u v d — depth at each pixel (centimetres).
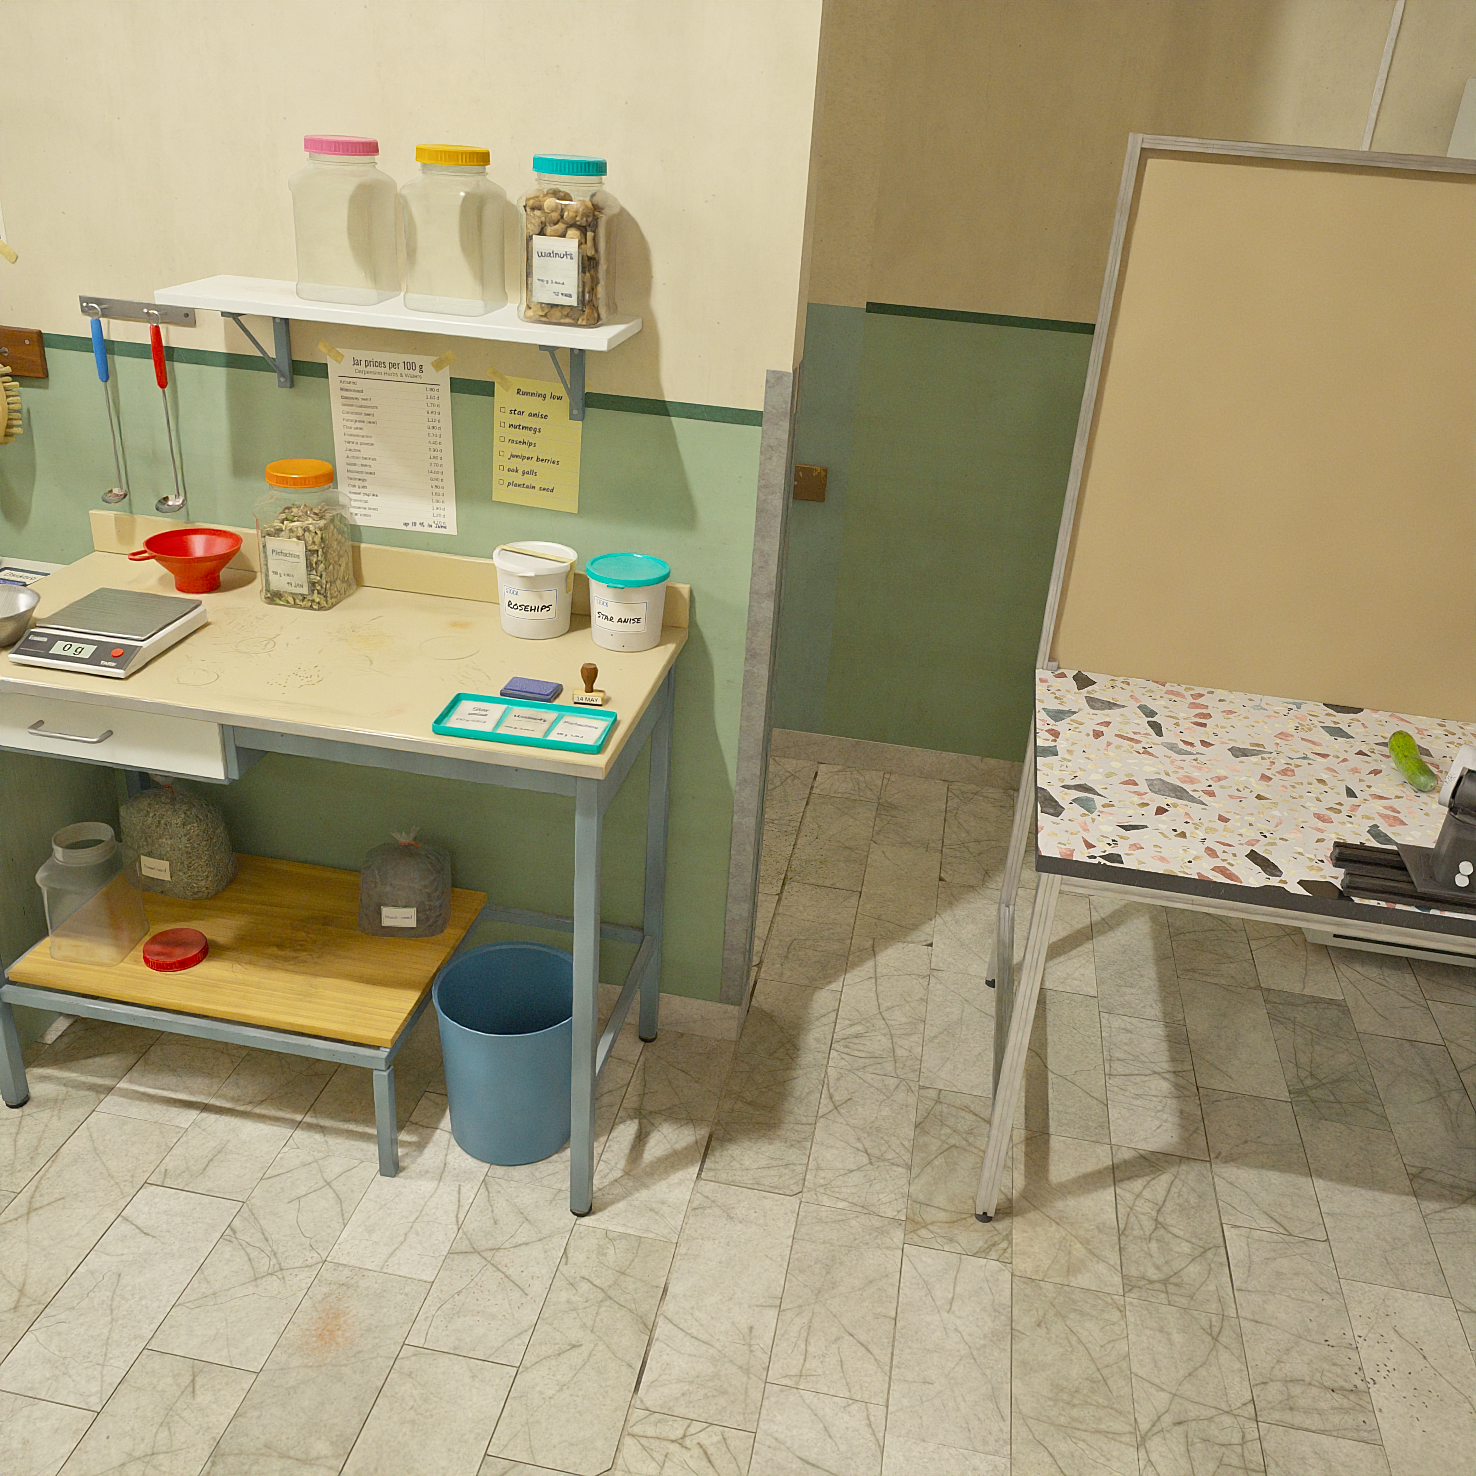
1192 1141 252.0
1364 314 225.8
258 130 210.4
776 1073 261.1
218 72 207.8
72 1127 236.1
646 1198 230.3
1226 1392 203.6
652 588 216.3
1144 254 228.1
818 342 331.3
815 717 374.4
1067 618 257.2
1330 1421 200.3
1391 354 227.6
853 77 305.3
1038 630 352.4
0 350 230.7
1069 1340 210.1
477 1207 226.1
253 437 232.5
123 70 210.2
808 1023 275.5
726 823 248.3
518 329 196.1
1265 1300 219.7
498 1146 232.2
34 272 226.9
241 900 253.6
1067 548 249.5
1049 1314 214.3
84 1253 212.2
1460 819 188.8
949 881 328.0
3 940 241.8
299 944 242.6
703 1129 246.1
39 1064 249.6
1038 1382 202.9
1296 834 208.4
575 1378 198.2
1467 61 283.4
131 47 208.5
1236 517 243.5
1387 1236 234.0
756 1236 224.5
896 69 303.0
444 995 234.9
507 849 259.5
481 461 227.0
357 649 214.1
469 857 261.8
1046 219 310.6
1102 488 245.7
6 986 229.7
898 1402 198.3
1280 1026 285.3
